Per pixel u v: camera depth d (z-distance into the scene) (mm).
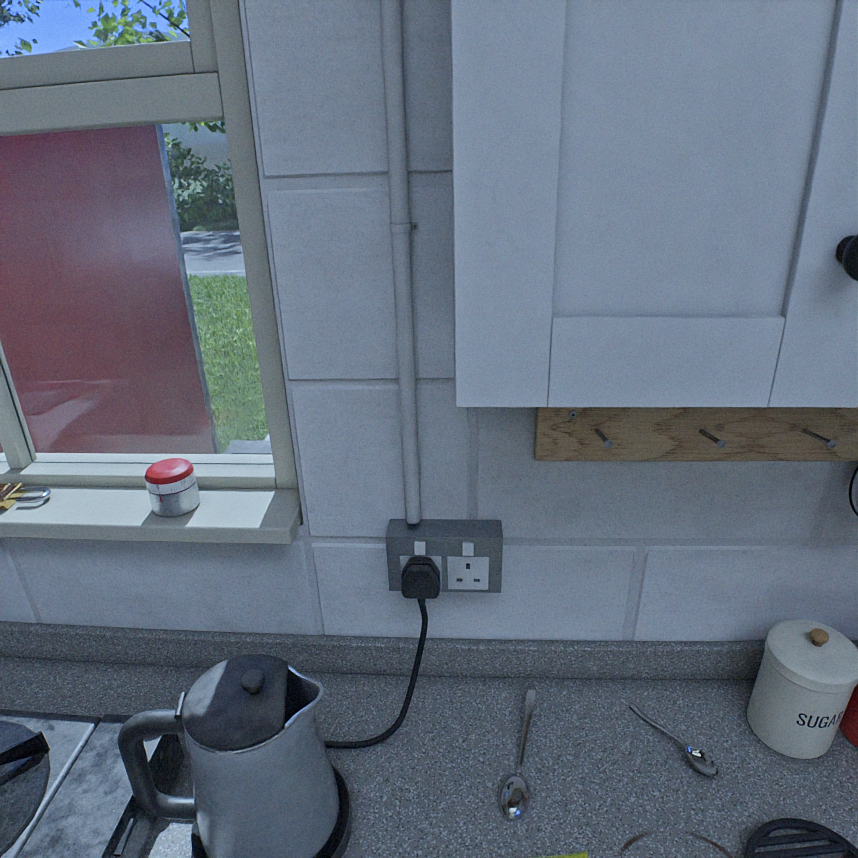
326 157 627
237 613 894
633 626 867
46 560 876
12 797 634
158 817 703
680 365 448
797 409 685
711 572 816
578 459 728
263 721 570
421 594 773
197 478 858
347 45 582
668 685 865
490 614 867
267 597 878
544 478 769
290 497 832
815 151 385
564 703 844
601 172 404
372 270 673
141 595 891
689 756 754
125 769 611
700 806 699
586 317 439
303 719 595
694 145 393
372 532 819
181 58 661
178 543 847
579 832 678
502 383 462
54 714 739
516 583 842
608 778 738
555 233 415
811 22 359
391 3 545
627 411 699
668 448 715
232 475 856
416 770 757
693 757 754
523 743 779
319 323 702
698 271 427
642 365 450
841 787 708
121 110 662
